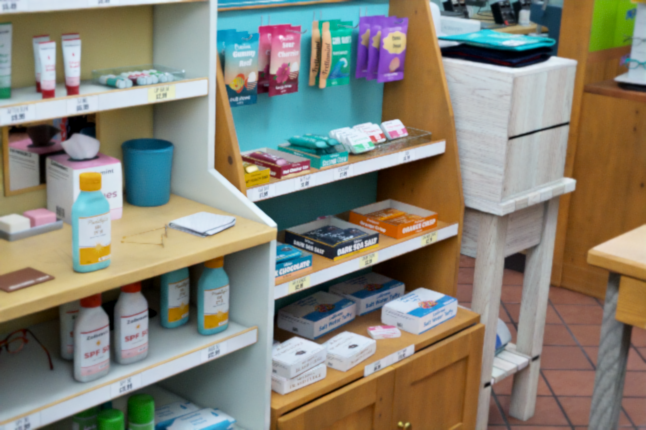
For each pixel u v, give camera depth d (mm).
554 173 3133
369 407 2689
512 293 4468
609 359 1265
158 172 2335
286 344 2585
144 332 2188
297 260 2560
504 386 3638
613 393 1271
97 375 2105
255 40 2493
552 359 3864
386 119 3089
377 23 2870
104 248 1972
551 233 3243
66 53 2091
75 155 2224
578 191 4422
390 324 2912
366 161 2716
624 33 4480
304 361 2516
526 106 2925
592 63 4331
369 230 2802
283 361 2495
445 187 2997
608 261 1205
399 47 2881
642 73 4237
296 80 2682
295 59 2643
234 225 2262
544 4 4740
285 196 2867
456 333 3071
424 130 3007
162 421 2425
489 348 3122
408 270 3144
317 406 2511
